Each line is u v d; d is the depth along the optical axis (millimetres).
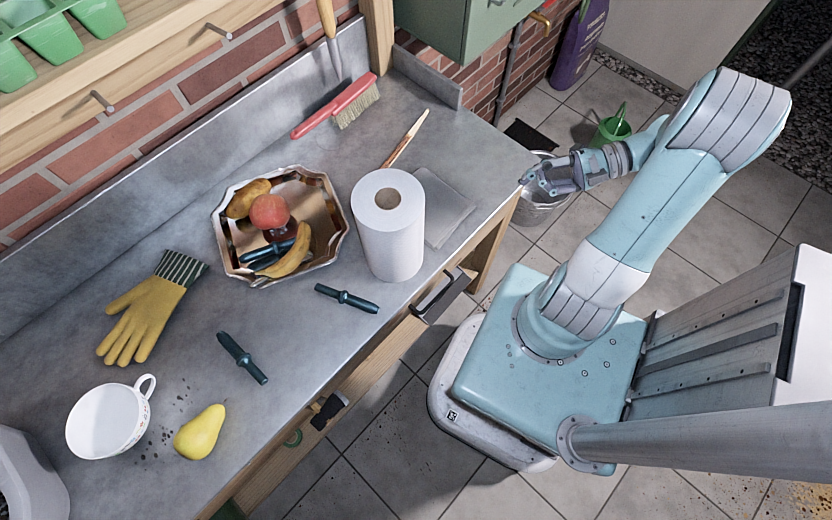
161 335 823
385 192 704
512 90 2082
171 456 732
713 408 499
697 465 384
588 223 1926
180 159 855
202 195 961
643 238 489
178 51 714
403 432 1557
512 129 2159
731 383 489
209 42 745
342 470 1505
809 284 466
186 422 756
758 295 517
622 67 2345
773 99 384
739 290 562
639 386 716
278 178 965
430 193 949
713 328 580
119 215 832
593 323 583
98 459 731
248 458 730
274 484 1267
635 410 688
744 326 515
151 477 719
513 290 806
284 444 1296
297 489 1480
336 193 961
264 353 807
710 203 1967
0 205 690
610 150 668
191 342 817
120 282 871
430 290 1015
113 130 750
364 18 985
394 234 670
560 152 2098
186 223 930
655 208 467
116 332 806
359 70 1089
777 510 1445
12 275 748
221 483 714
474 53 1025
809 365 429
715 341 560
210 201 954
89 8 419
